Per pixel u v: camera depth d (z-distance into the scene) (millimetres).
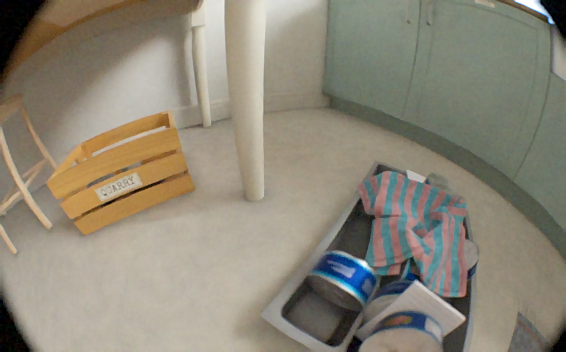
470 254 194
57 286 119
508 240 269
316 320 204
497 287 178
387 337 108
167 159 341
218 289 235
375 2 550
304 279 213
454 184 501
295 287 203
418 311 122
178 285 228
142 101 637
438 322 103
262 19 188
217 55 720
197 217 354
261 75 250
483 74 348
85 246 230
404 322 111
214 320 194
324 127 856
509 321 100
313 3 740
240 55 211
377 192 301
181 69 665
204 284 238
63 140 414
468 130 509
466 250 206
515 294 139
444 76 506
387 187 298
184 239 305
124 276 213
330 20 834
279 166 533
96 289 169
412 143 791
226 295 229
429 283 172
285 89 1054
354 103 1080
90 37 245
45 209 262
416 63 585
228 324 192
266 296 234
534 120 213
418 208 288
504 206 396
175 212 359
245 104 262
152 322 166
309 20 815
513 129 319
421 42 507
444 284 186
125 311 163
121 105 575
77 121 440
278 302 186
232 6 159
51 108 284
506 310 125
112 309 155
